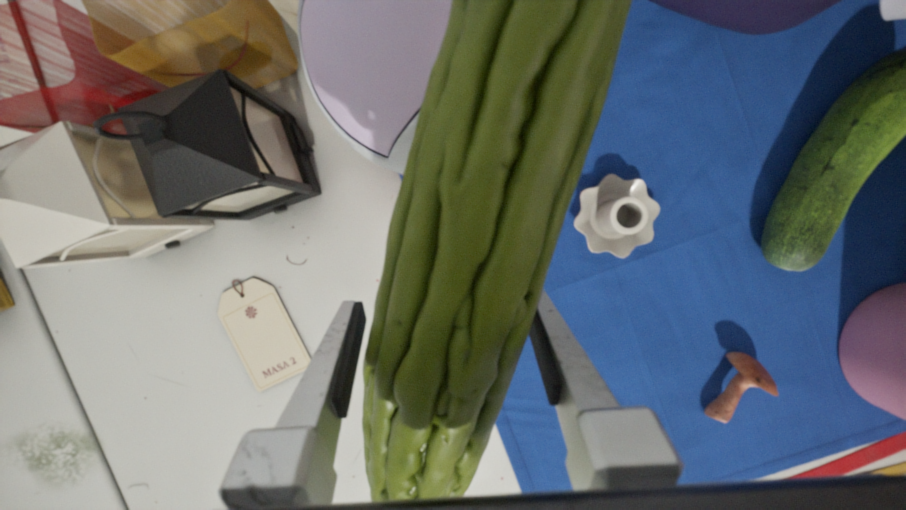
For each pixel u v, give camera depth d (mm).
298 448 62
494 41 58
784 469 309
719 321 303
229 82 220
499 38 58
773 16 240
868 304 289
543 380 83
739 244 298
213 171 207
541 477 318
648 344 306
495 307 70
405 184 73
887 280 295
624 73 293
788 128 290
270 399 324
